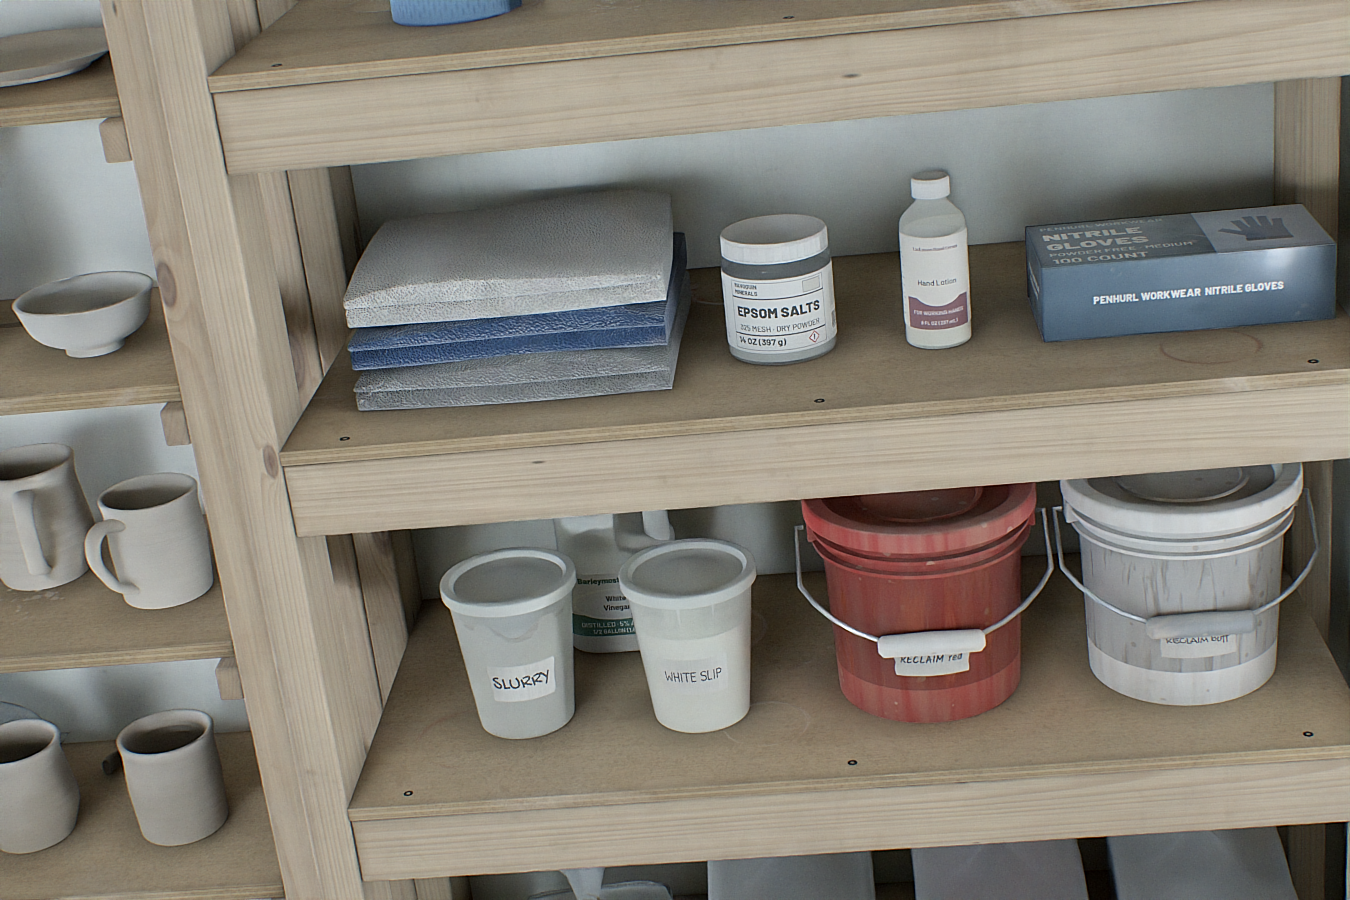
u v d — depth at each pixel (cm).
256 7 184.4
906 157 191.3
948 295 166.0
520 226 176.7
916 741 174.8
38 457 195.3
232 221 154.4
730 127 150.1
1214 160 190.1
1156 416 157.3
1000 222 193.3
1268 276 163.8
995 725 175.9
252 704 177.4
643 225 172.5
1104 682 180.3
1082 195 191.9
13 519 188.2
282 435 163.0
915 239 164.6
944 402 157.4
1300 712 172.8
